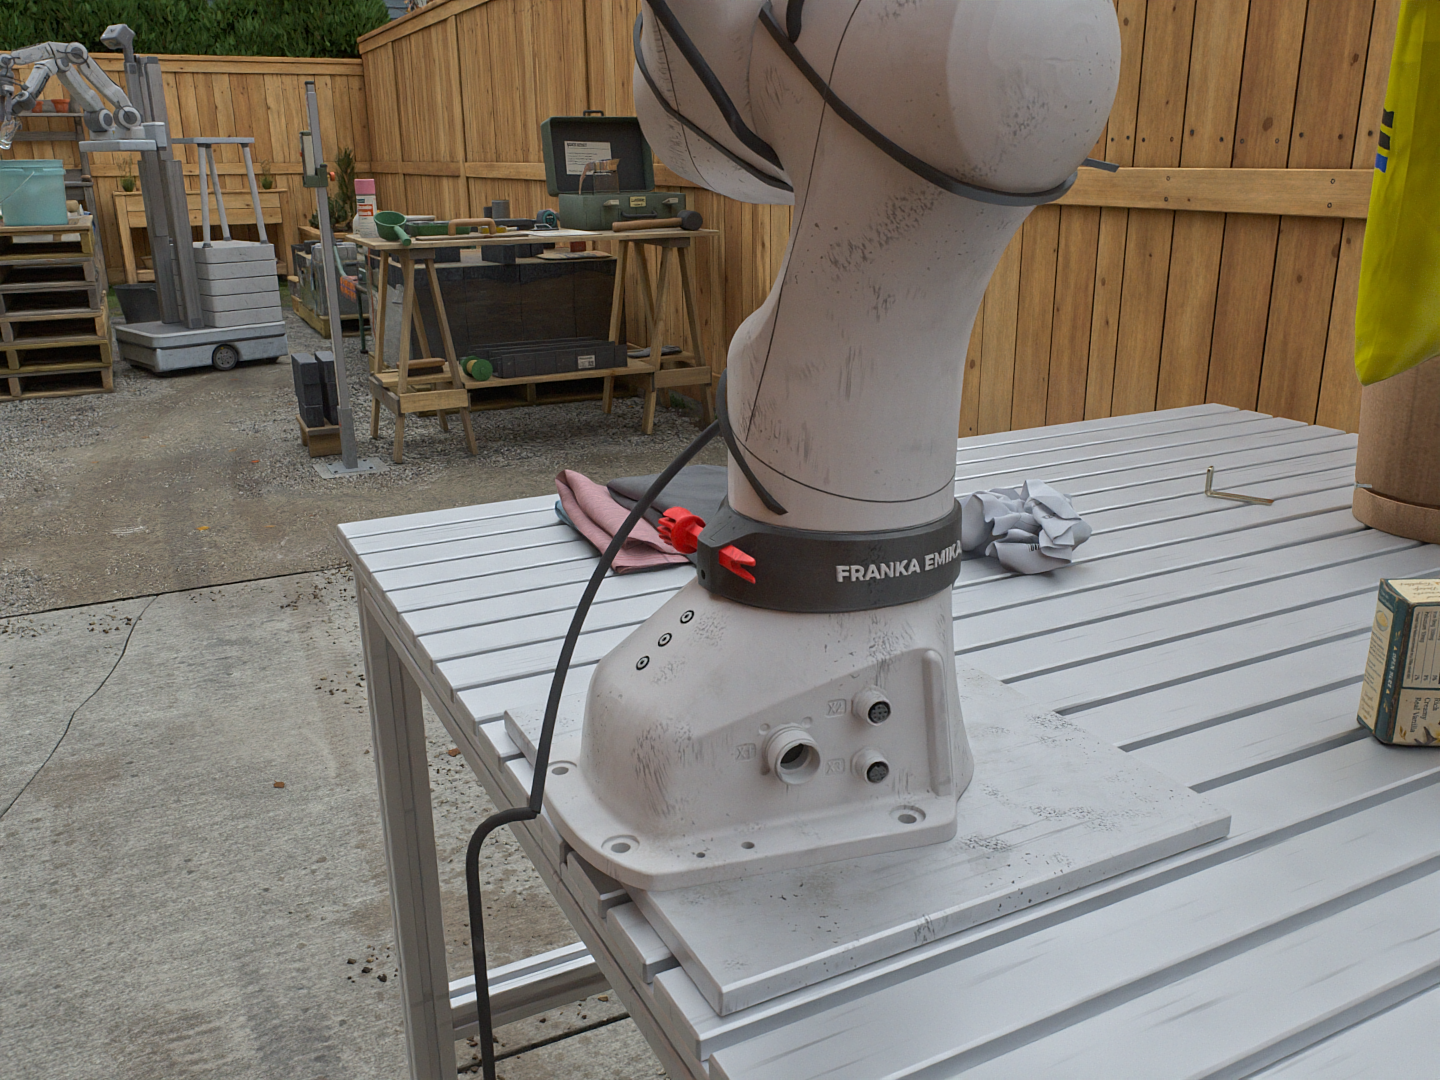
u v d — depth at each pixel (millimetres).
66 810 2036
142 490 3999
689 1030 458
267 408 5288
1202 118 2587
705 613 563
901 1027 456
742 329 546
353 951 1667
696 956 476
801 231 493
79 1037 1509
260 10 11038
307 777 2136
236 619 2872
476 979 584
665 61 528
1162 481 1214
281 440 4693
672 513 593
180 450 4540
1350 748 664
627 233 4460
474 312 5145
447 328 4255
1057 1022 467
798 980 474
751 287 4573
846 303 499
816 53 466
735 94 511
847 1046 447
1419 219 748
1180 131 2643
